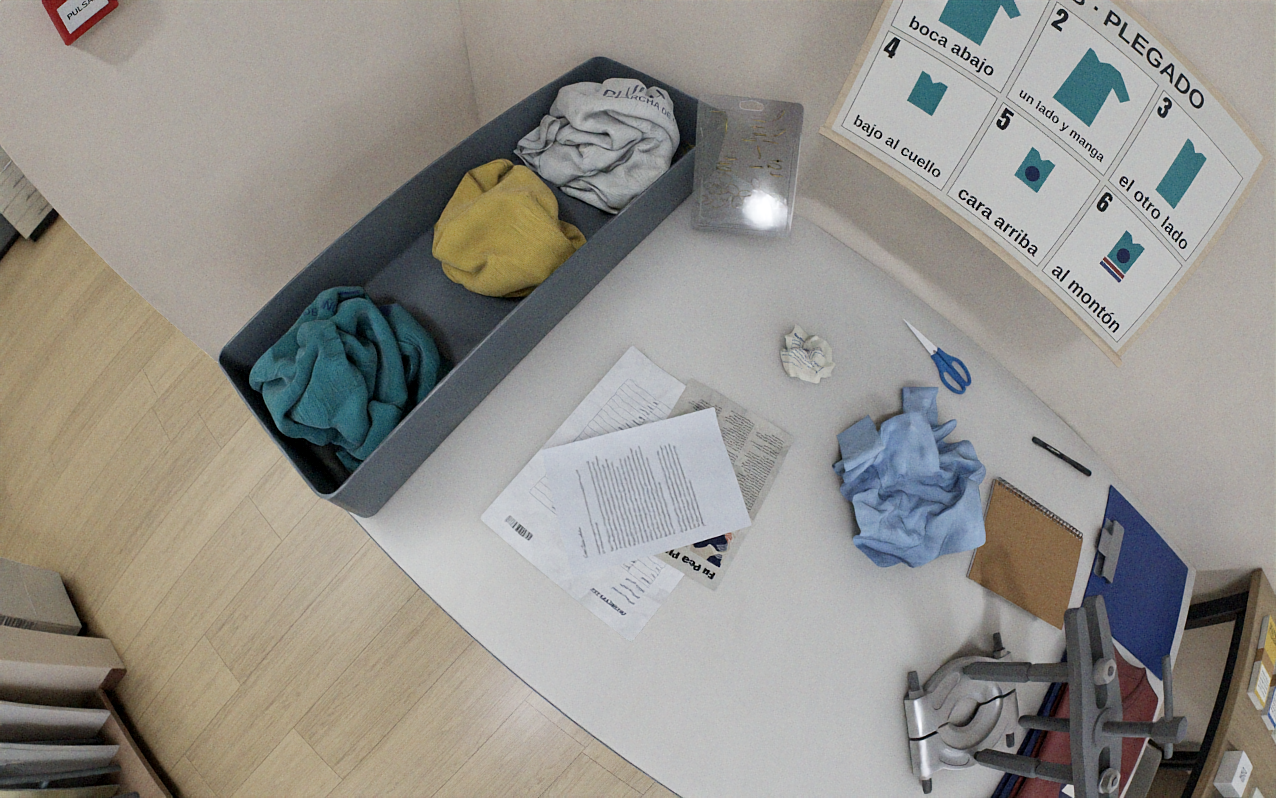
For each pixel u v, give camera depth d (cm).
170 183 62.9
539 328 63.8
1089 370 55.2
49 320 153.6
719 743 47.8
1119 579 52.6
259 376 52.0
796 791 45.0
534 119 76.3
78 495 124.1
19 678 62.3
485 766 104.6
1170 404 45.6
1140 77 25.9
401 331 57.9
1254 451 34.2
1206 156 24.1
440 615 120.1
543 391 64.2
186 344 149.4
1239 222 25.4
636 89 68.2
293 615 117.2
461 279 60.7
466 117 112.2
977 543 51.5
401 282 70.0
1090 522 57.0
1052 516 56.7
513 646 52.0
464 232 56.4
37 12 26.7
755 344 67.6
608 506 58.4
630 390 64.4
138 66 46.0
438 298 69.0
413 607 120.6
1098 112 31.1
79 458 129.6
